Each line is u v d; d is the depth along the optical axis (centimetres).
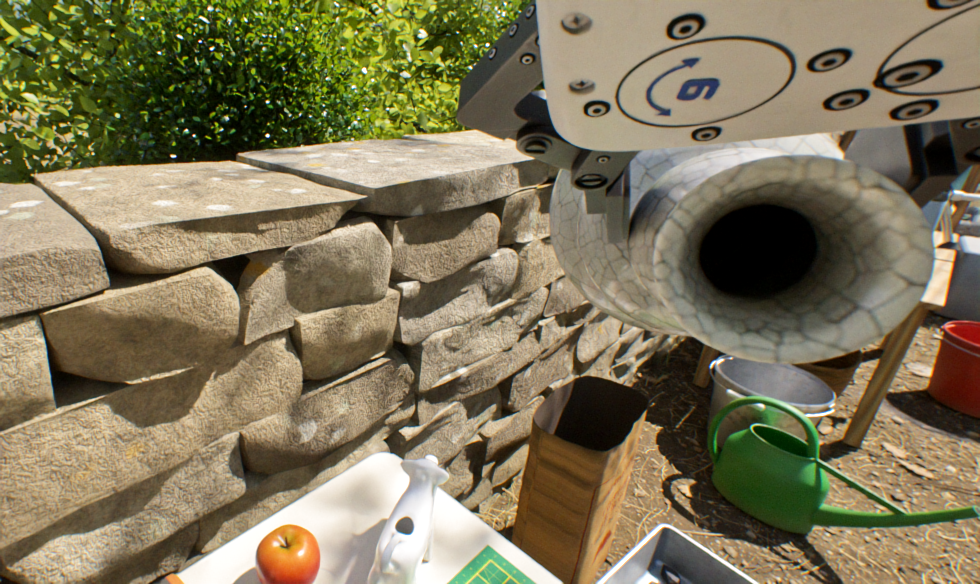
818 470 120.1
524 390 124.1
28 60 299.9
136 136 180.2
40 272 46.0
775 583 113.1
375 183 73.9
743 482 128.9
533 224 106.2
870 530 126.7
